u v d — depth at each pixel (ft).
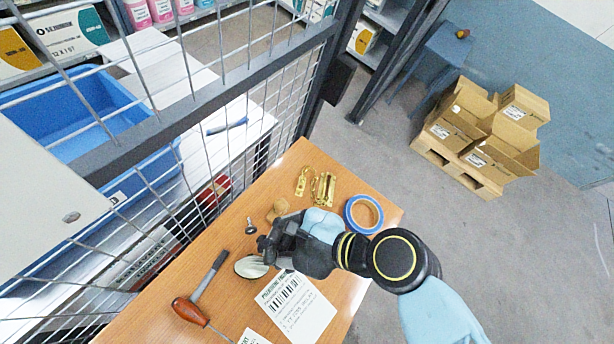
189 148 2.180
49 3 4.555
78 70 1.794
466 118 6.886
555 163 8.164
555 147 7.857
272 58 1.332
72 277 1.543
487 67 7.470
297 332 1.610
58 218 0.744
